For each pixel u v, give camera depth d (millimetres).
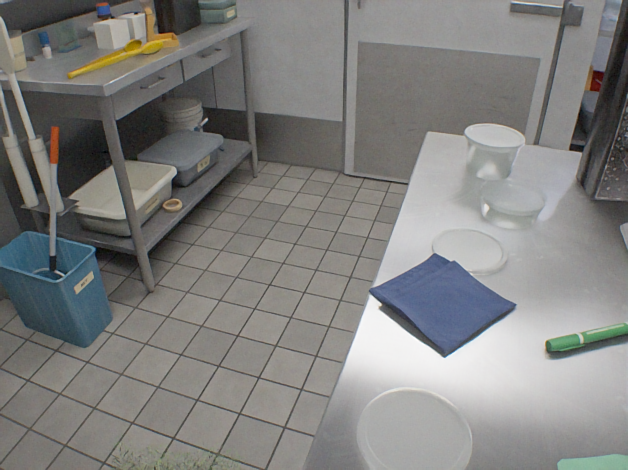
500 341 592
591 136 876
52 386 1592
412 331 611
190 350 1739
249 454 1394
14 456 1361
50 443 1407
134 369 1663
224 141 2741
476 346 587
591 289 667
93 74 1568
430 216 835
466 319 619
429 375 552
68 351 1729
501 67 2213
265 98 2774
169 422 1485
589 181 882
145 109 2758
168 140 2445
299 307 1922
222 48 2272
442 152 1048
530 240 770
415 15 2219
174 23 1989
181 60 1982
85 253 1724
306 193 2672
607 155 819
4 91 1838
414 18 2228
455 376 550
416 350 585
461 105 2378
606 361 556
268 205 2573
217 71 2778
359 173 2788
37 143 1620
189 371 1658
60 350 1732
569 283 679
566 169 979
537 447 468
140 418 1495
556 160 1015
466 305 642
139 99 1765
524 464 453
